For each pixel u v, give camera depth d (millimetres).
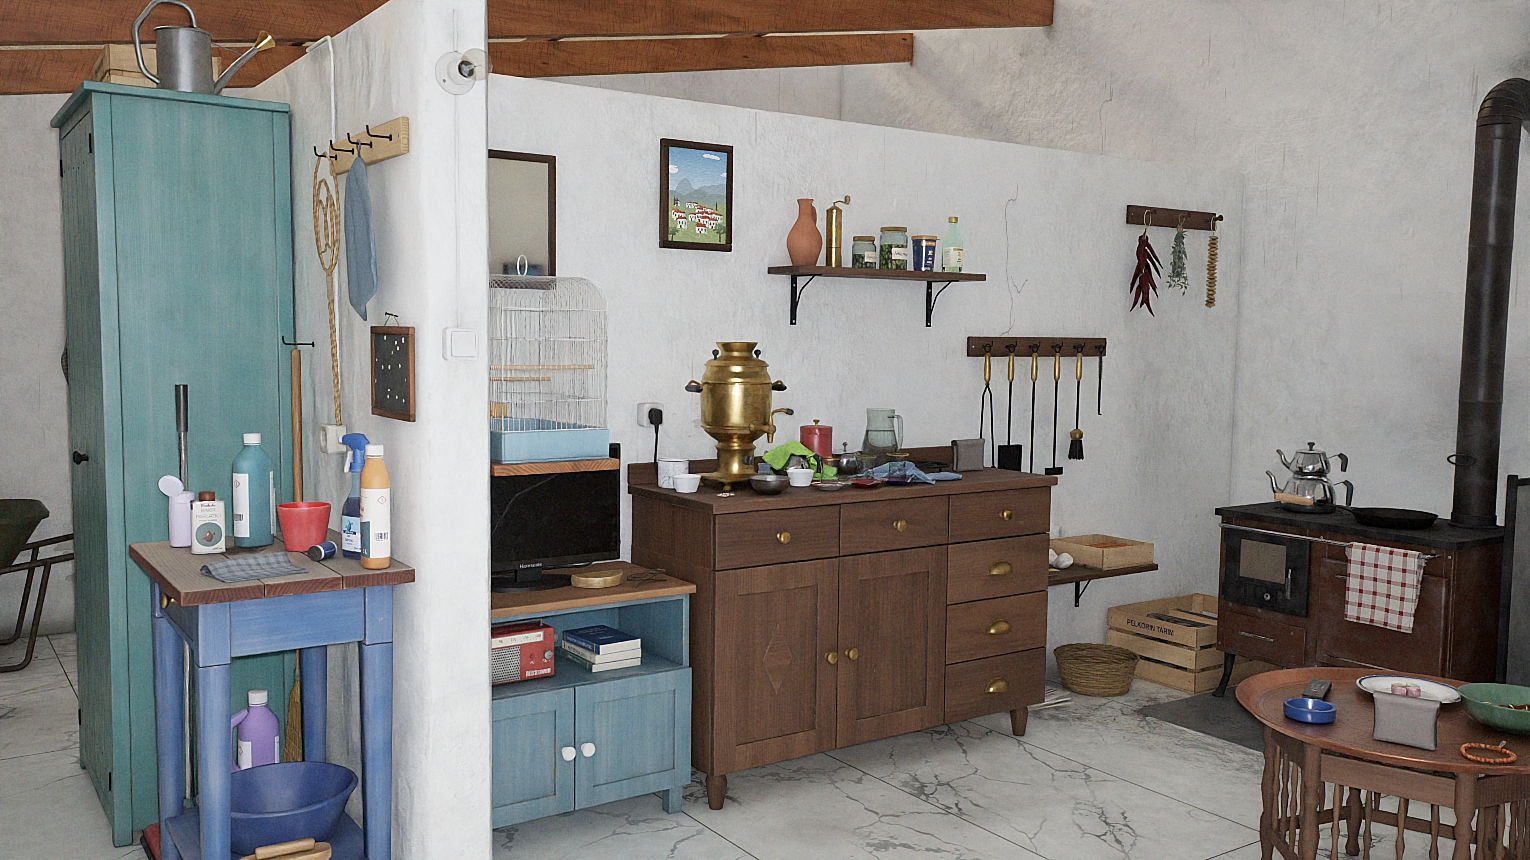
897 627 3634
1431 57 4510
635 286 3581
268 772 2802
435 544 2522
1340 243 4810
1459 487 4078
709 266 3717
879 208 4065
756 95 6955
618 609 3599
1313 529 4139
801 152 3875
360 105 2739
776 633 3380
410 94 2478
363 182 2560
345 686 3000
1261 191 5078
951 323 4282
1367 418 4746
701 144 3640
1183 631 4546
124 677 3079
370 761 2536
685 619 3303
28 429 5105
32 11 3620
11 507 5031
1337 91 4802
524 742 3054
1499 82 4327
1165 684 4620
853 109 7199
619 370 3572
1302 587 4178
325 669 2942
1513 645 3877
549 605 3042
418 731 2578
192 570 2473
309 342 3148
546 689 3088
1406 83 4585
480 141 2512
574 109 3435
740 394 3449
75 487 3540
